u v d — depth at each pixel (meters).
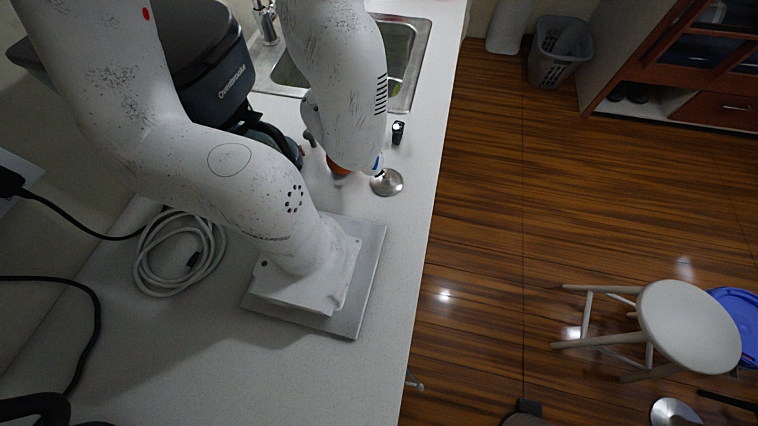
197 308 0.436
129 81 0.198
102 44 0.180
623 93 1.752
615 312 1.284
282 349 0.408
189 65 0.274
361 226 0.482
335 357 0.402
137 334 0.419
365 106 0.259
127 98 0.200
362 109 0.260
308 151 0.576
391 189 0.523
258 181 0.196
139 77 0.203
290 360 0.401
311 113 0.315
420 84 0.666
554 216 1.512
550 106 1.892
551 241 1.447
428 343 1.234
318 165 0.560
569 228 1.479
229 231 0.495
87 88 0.184
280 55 0.722
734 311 1.056
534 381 1.164
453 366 1.192
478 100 1.926
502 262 1.398
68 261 0.449
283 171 0.210
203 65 0.284
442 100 0.641
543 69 1.834
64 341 0.416
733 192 1.569
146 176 0.205
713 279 1.348
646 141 1.744
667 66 1.463
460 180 1.626
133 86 0.201
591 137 1.764
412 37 0.791
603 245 1.434
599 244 1.436
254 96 0.653
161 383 0.390
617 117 1.818
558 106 1.891
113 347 0.412
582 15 1.966
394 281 0.452
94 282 0.456
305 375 0.392
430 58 0.710
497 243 1.445
